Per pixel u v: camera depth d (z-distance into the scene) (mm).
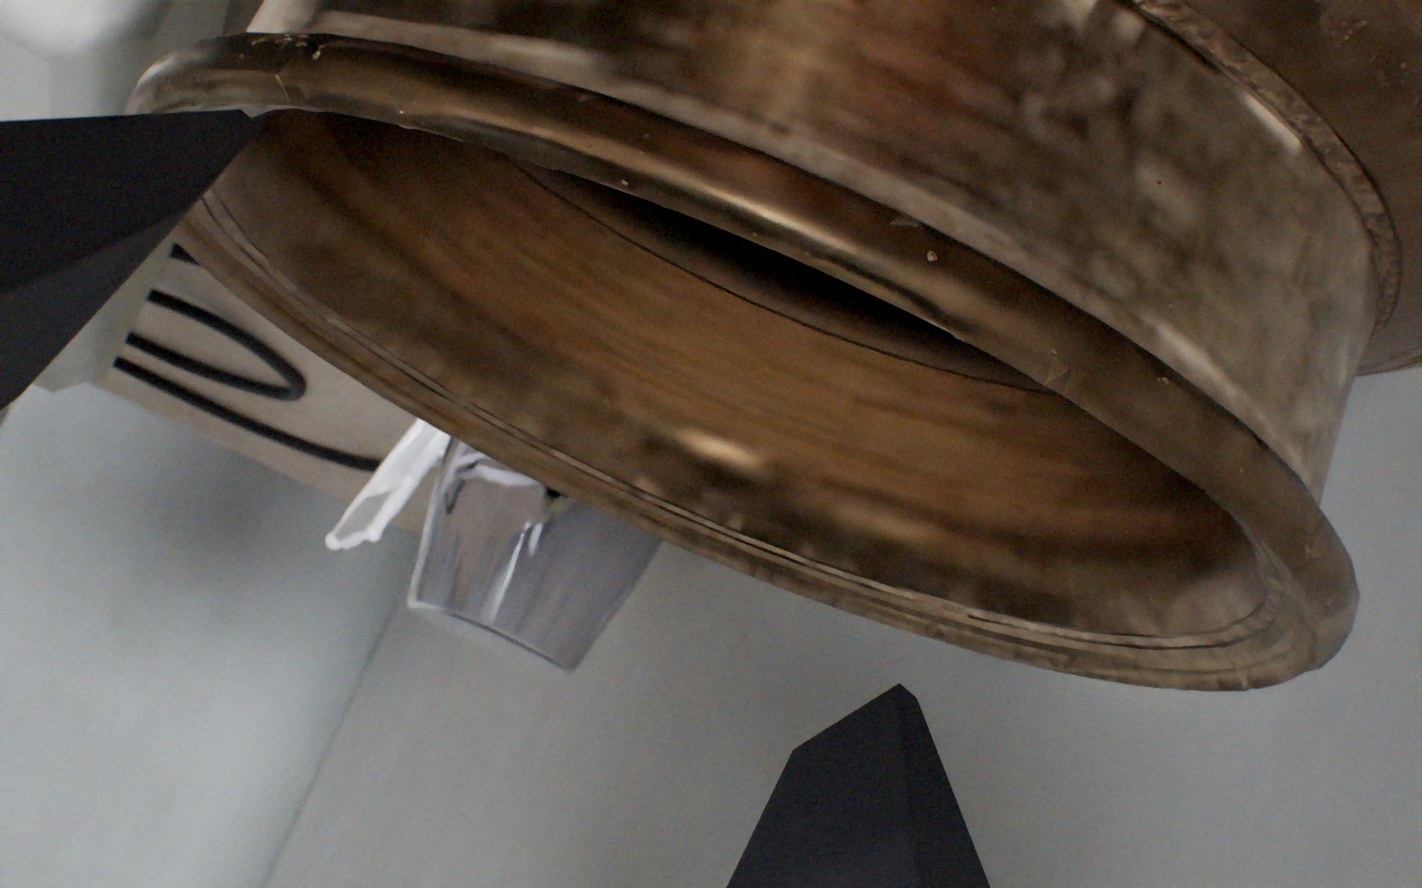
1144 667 200
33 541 1431
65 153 104
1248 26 146
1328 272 157
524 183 219
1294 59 148
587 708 783
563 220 222
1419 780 296
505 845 806
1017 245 139
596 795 712
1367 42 146
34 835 1410
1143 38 144
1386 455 343
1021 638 212
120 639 1438
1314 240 154
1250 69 147
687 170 131
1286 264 152
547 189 221
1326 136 153
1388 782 302
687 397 222
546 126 133
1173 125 145
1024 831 400
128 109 165
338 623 1477
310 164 190
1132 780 371
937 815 124
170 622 1448
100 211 102
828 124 137
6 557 1426
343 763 1345
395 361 214
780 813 136
